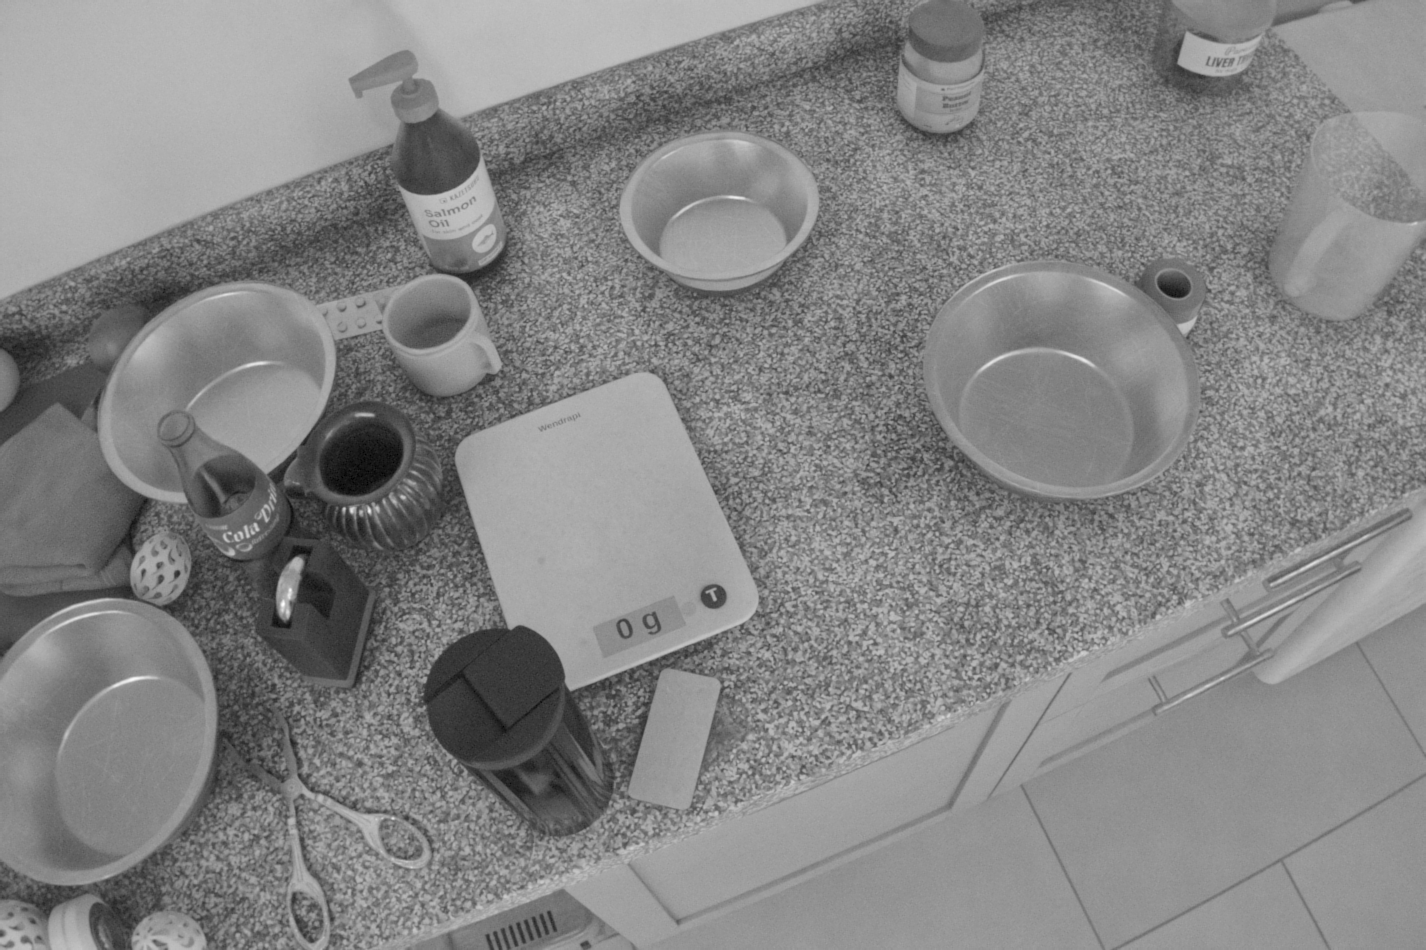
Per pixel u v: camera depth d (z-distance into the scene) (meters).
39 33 0.743
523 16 0.915
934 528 0.825
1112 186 0.972
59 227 0.888
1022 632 0.782
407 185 0.860
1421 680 1.641
